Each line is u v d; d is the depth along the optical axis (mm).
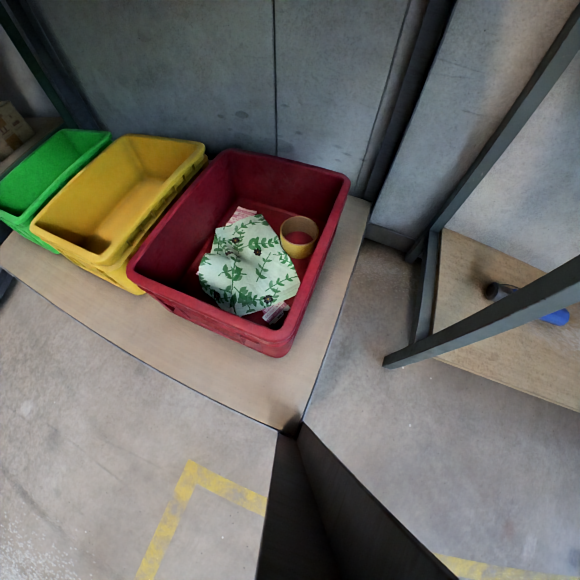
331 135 531
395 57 337
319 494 145
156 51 458
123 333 470
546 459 476
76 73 561
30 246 583
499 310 250
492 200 481
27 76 605
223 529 450
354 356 627
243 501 479
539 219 451
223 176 504
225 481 497
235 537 443
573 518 395
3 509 418
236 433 547
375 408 569
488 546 400
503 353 437
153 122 676
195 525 452
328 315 487
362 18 301
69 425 537
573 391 390
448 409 558
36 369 599
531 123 315
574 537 372
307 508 129
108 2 361
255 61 430
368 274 734
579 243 434
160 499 474
